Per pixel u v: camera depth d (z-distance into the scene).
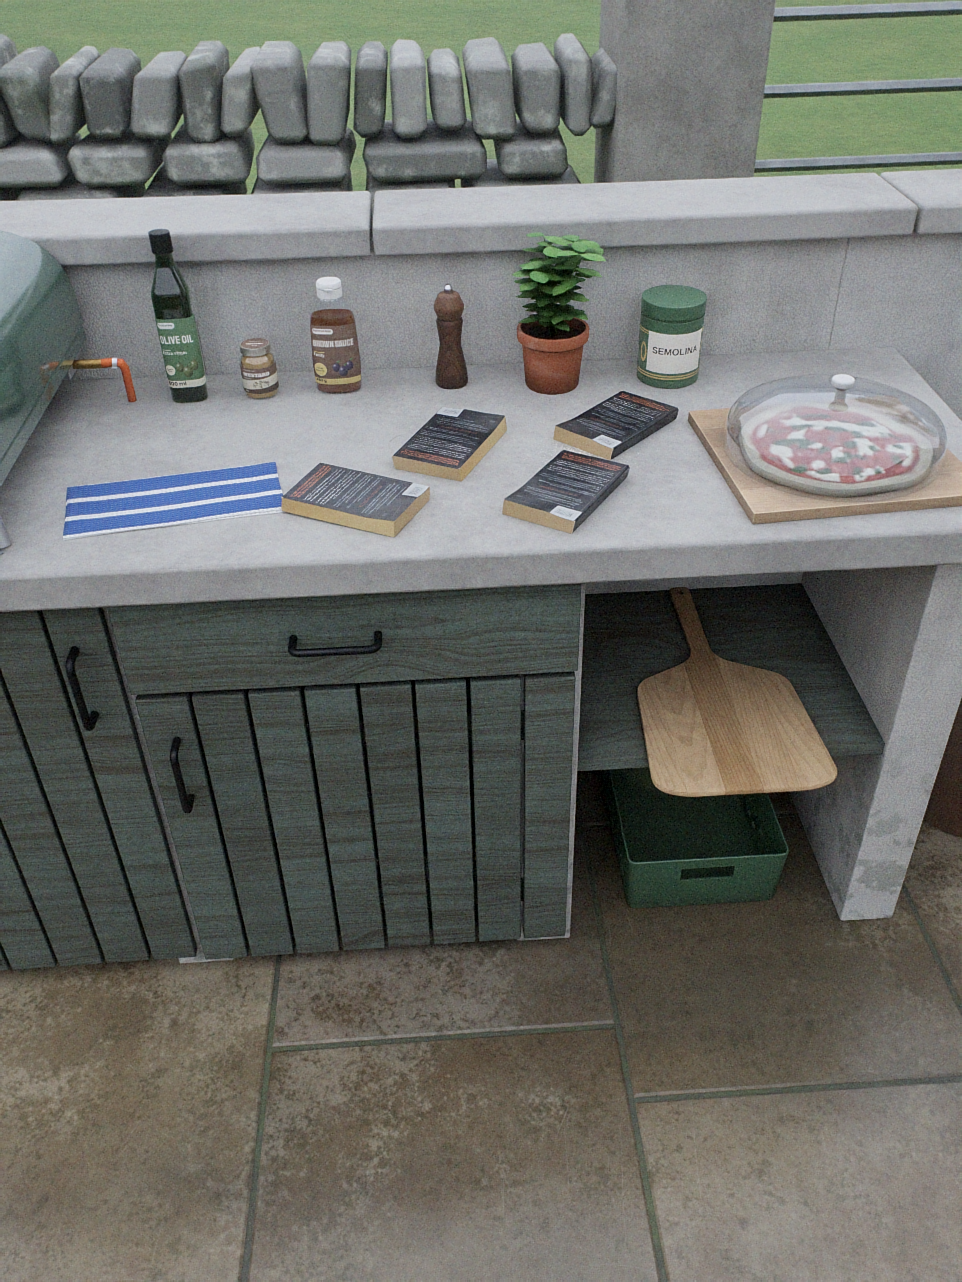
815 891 2.136
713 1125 1.764
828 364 1.924
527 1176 1.703
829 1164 1.713
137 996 1.970
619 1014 1.928
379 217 1.808
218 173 3.350
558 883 1.920
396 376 1.911
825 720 1.864
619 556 1.475
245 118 3.292
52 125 3.255
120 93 3.225
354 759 1.712
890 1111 1.780
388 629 1.565
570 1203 1.670
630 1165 1.715
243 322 1.881
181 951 1.961
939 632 1.669
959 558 1.515
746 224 1.809
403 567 1.462
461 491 1.589
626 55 3.200
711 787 1.725
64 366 1.711
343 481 1.571
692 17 3.153
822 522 1.507
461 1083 1.827
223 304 1.860
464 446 1.657
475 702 1.658
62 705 1.608
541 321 1.773
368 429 1.751
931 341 1.987
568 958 2.019
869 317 1.952
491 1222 1.650
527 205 1.850
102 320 1.863
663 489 1.585
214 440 1.727
